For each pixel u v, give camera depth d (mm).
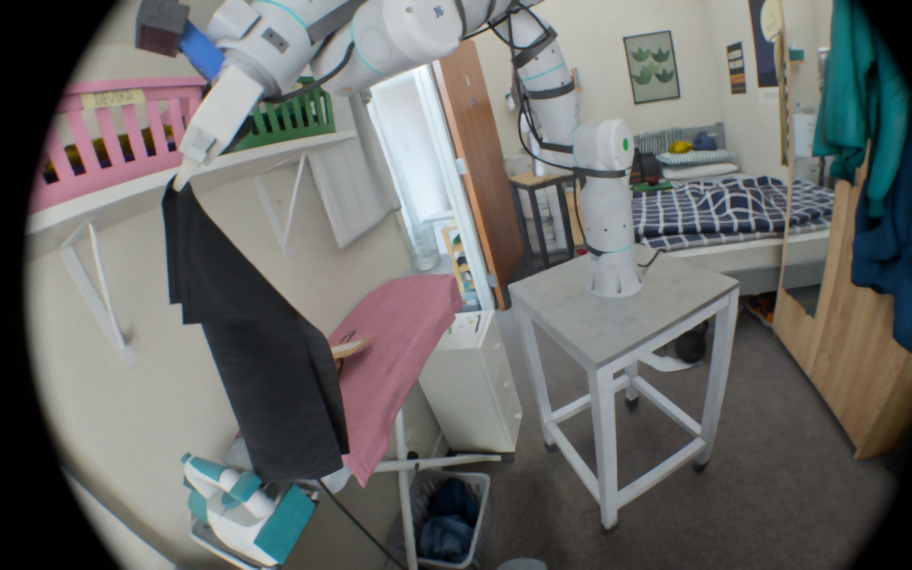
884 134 504
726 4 1998
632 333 698
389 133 3525
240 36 260
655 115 2883
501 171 2738
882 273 678
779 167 1973
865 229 709
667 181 2782
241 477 341
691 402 1381
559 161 784
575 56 2796
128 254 450
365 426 545
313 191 945
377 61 349
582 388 1667
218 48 280
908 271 560
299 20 299
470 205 2373
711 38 2432
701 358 1548
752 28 1789
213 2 447
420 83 1914
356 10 328
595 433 778
